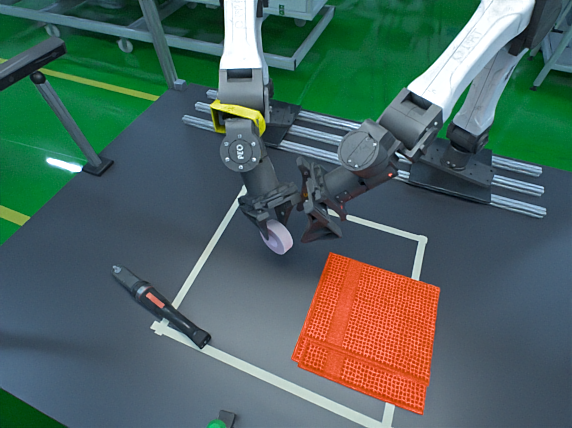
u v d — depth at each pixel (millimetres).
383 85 2619
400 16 3396
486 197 755
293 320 613
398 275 657
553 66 2400
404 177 807
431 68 450
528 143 2194
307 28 3237
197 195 799
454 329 600
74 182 828
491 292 643
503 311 620
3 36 3208
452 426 509
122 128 2316
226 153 439
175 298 640
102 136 2265
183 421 516
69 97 2554
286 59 2428
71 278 667
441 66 442
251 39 486
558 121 2335
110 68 2810
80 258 695
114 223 750
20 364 567
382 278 653
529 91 2563
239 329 603
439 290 636
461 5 3564
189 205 780
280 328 604
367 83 2638
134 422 515
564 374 552
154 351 580
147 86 2635
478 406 525
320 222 527
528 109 2422
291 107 968
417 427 509
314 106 2455
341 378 548
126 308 628
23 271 677
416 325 596
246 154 441
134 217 760
